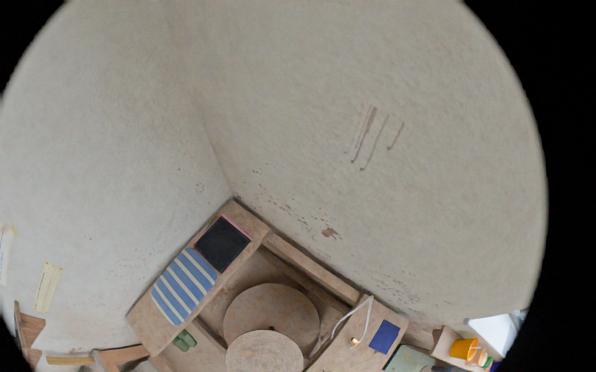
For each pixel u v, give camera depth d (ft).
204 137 1.789
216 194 2.589
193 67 0.964
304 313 3.228
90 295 1.147
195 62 0.903
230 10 0.425
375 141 0.617
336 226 1.399
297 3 0.295
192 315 1.886
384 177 0.713
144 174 1.393
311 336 2.915
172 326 1.782
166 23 0.597
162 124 1.270
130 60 0.636
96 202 1.022
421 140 0.432
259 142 1.263
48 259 0.554
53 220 0.605
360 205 0.997
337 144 0.796
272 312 3.305
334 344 1.536
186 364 2.974
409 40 0.187
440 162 0.407
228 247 2.372
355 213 1.091
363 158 0.737
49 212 0.551
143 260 1.888
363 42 0.315
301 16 0.346
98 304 1.292
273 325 3.133
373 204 0.901
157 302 1.885
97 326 1.280
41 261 0.458
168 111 1.238
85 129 0.658
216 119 1.400
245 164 1.723
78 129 0.599
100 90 0.595
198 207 2.393
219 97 1.112
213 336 3.374
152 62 0.797
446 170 0.399
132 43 0.537
